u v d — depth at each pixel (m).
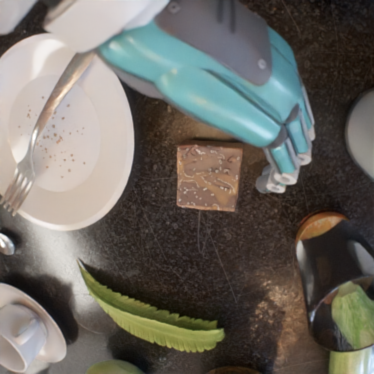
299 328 0.268
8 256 0.326
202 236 0.258
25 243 0.310
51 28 0.061
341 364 0.227
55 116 0.245
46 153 0.259
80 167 0.255
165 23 0.064
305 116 0.116
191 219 0.255
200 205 0.214
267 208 0.237
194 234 0.259
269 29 0.091
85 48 0.066
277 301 0.263
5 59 0.226
